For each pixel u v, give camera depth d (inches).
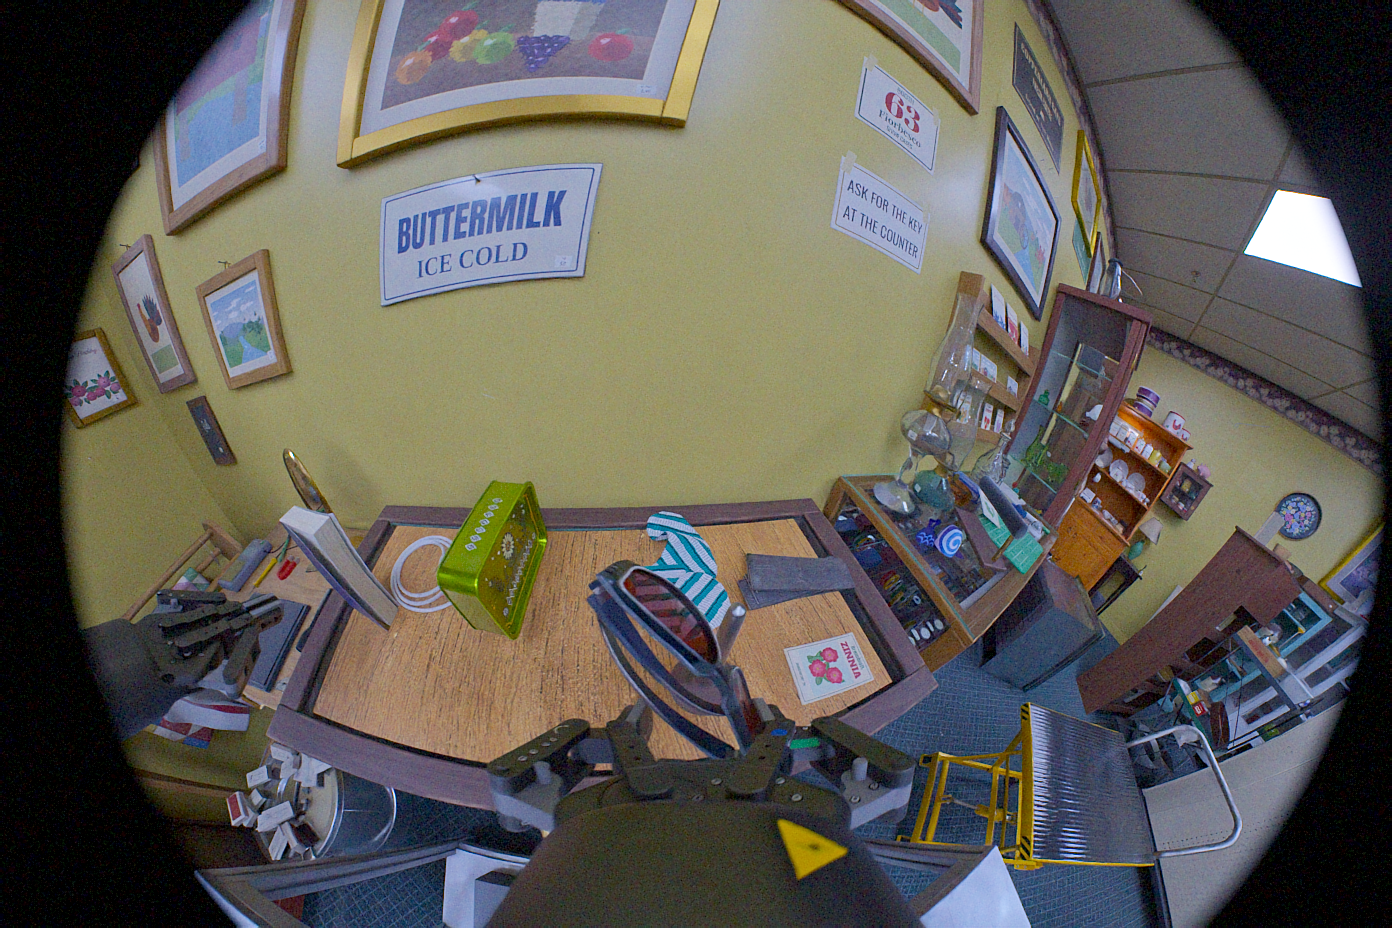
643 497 21.56
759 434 21.31
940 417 18.54
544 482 18.41
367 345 8.21
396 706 4.74
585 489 19.74
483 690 7.74
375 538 10.49
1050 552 54.56
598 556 16.34
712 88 6.83
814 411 21.50
